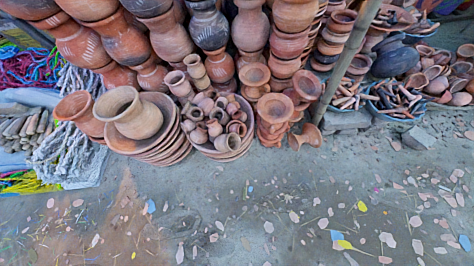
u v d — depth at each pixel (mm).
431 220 663
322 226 683
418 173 752
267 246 667
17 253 737
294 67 674
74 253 717
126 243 719
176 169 864
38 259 718
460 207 676
